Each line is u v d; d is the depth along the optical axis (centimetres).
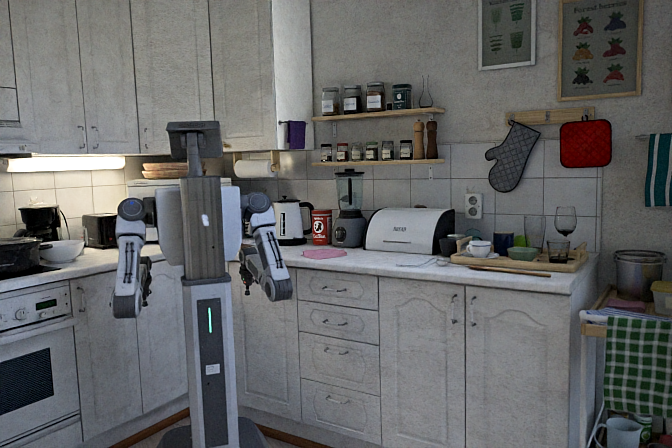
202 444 190.1
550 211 232.0
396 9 260.8
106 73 264.0
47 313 216.7
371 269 211.0
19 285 204.3
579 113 221.1
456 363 199.3
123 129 273.0
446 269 200.6
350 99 268.1
